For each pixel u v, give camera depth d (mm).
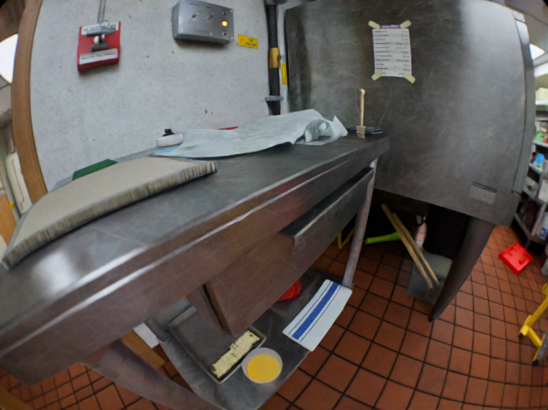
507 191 370
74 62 226
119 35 262
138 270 79
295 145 295
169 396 142
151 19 323
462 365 461
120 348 106
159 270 88
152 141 485
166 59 421
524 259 800
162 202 124
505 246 1071
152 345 615
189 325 651
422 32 370
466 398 299
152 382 125
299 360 530
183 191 140
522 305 514
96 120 339
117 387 476
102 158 384
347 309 950
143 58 369
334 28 559
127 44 315
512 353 317
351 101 671
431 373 506
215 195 129
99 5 177
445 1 234
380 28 456
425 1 286
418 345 662
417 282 1029
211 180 159
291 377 647
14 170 1441
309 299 766
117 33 255
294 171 169
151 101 441
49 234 73
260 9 569
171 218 102
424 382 481
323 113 770
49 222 80
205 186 146
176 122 524
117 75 336
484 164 416
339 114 727
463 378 399
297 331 624
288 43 710
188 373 472
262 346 585
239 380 469
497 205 413
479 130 391
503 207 395
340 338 800
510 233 1208
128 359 109
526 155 275
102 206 102
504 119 303
